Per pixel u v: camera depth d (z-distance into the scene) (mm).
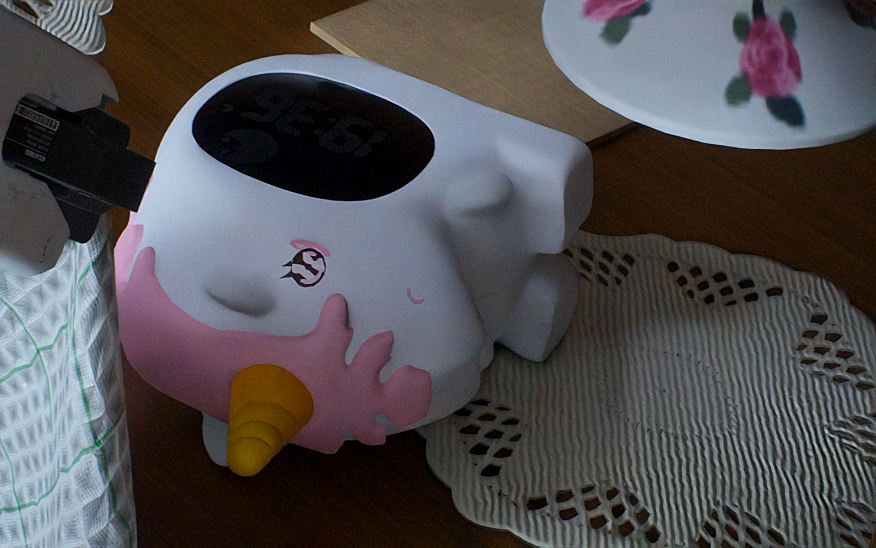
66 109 458
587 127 858
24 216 457
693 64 624
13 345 618
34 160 462
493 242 699
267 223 665
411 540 676
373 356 654
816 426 732
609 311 772
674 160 853
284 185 678
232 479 691
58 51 453
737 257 804
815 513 699
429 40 900
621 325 767
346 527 678
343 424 665
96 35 887
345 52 892
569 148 706
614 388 739
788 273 799
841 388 749
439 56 891
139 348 679
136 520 673
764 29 627
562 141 709
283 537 672
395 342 658
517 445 713
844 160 863
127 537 601
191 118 704
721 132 615
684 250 804
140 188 488
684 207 828
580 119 862
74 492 594
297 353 651
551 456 710
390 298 659
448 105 721
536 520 686
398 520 682
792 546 686
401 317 659
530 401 730
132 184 486
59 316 598
